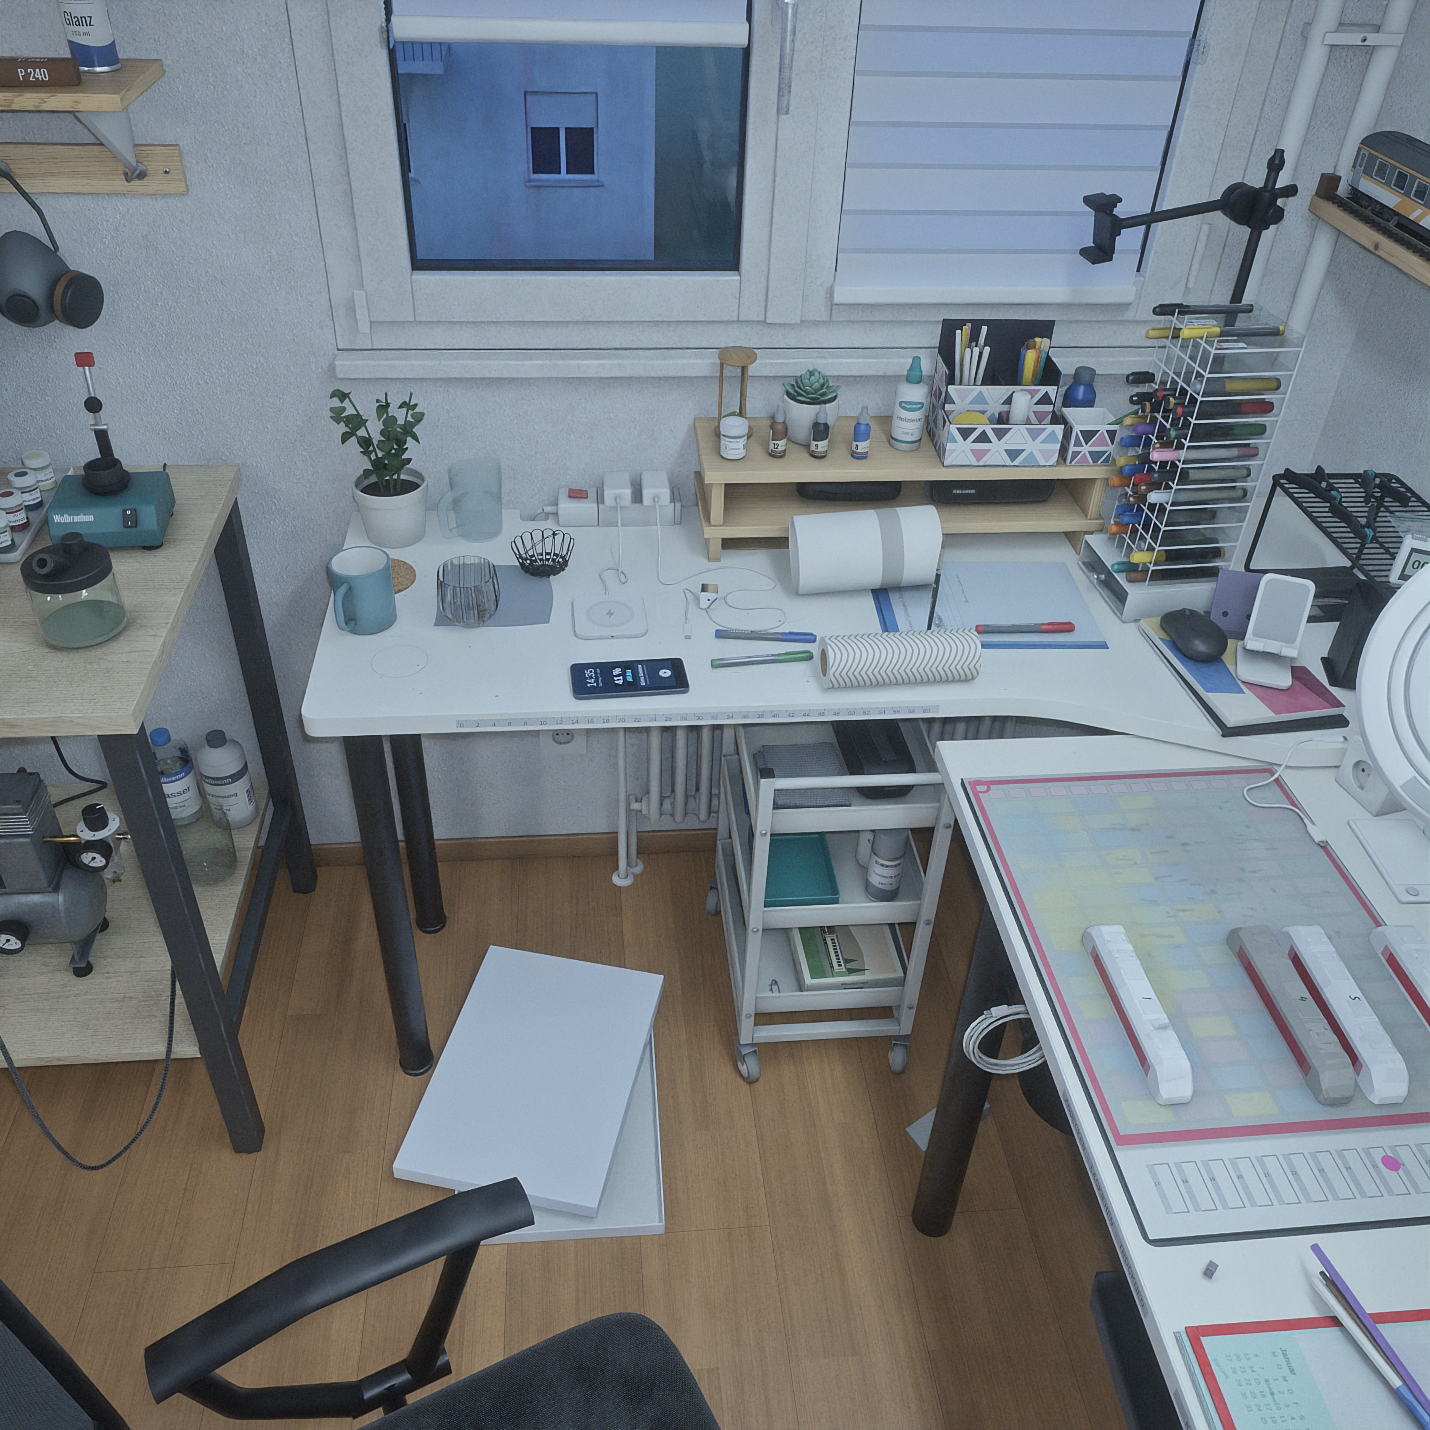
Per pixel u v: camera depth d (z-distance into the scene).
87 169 1.646
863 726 1.880
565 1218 1.872
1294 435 2.071
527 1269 1.810
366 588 1.665
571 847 2.460
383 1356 1.707
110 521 1.654
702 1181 1.930
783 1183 1.932
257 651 2.036
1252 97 1.747
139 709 1.437
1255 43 1.705
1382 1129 1.183
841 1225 1.880
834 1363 1.720
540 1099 1.975
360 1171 1.924
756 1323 1.760
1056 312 1.888
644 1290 1.792
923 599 1.817
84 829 1.750
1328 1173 1.145
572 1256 1.828
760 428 1.911
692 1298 1.785
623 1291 1.789
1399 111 1.773
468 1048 2.046
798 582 1.848
